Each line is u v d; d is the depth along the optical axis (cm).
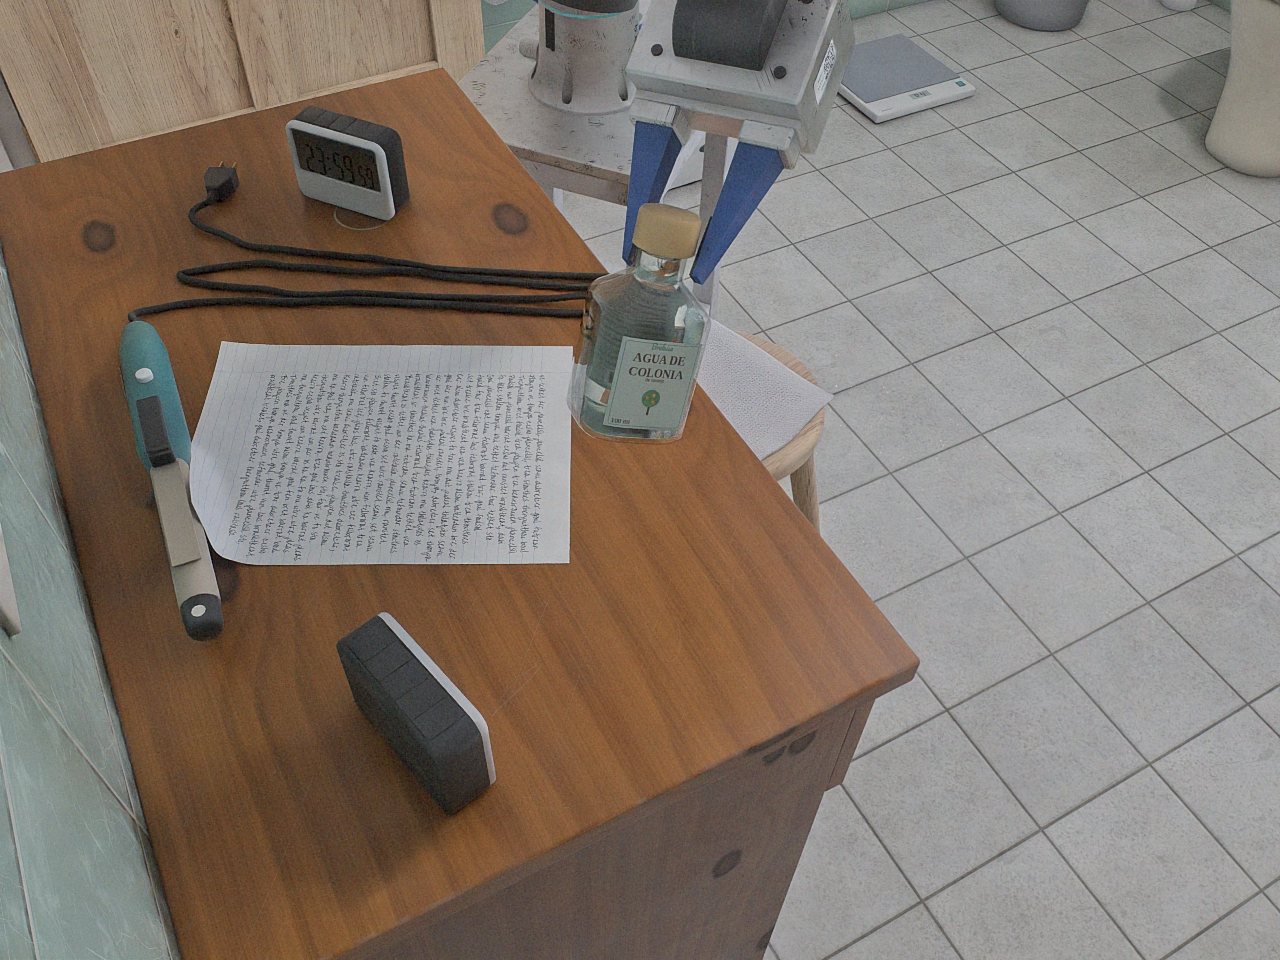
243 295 90.6
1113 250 226.7
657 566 73.8
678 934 91.1
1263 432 193.2
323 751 64.2
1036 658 161.0
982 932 134.7
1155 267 223.4
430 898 58.8
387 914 58.1
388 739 63.3
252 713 65.6
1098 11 297.4
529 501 77.0
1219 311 214.9
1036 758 150.4
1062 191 240.1
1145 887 139.0
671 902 83.6
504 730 65.4
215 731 64.8
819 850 141.0
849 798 145.8
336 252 93.7
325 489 77.1
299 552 73.5
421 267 93.0
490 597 71.7
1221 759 151.1
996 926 135.2
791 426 127.7
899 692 156.6
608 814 62.2
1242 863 141.4
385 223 97.6
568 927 75.7
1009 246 226.3
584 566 73.6
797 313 210.2
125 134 199.2
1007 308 213.2
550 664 68.5
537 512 76.4
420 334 88.1
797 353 202.7
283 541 74.0
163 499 70.5
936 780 147.8
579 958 82.1
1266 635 164.9
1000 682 158.2
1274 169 244.6
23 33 177.9
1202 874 140.3
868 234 227.4
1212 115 263.6
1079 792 147.3
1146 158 250.0
